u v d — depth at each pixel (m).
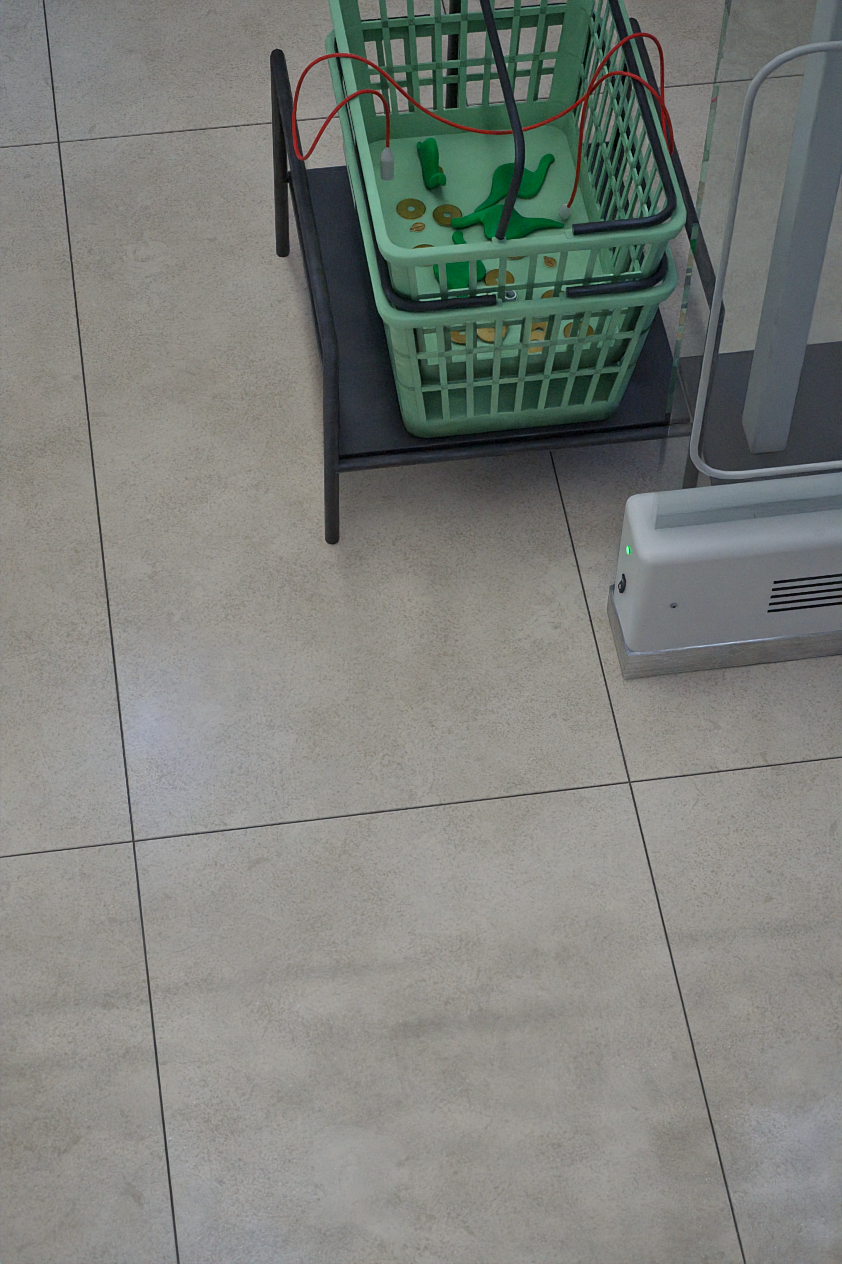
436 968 2.558
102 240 3.126
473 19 2.825
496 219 2.833
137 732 2.713
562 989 2.547
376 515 2.888
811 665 2.781
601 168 3.029
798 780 2.695
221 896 2.600
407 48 2.851
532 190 2.869
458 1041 2.512
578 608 2.819
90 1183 2.418
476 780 2.687
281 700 2.740
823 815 2.670
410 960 2.562
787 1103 2.480
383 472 2.924
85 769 2.685
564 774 2.693
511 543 2.869
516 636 2.795
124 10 3.366
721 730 2.729
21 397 2.978
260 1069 2.490
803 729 2.732
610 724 2.731
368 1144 2.447
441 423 2.759
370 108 2.886
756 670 2.775
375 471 2.925
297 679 2.756
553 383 2.830
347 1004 2.533
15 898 2.594
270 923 2.583
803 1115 2.473
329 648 2.781
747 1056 2.509
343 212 2.979
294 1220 2.401
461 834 2.648
